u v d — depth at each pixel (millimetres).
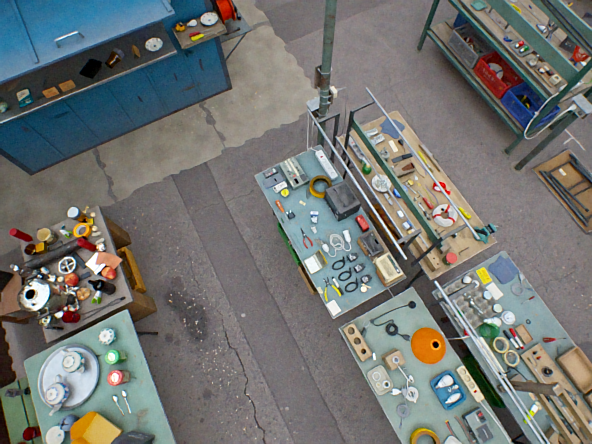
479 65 3549
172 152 3715
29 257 2736
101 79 2864
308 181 2717
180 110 3892
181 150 3722
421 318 2374
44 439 2161
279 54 4156
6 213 3501
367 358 2292
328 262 2527
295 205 2683
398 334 2327
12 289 2781
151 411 2210
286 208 2675
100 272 2658
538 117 3126
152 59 2928
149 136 3788
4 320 2882
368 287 2347
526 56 3103
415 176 2751
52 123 3264
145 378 2277
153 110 3711
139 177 3618
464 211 2620
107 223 2982
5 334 3024
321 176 2702
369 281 2475
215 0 3261
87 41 1966
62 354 2331
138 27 2004
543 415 2160
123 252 3256
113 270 2628
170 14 2032
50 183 3610
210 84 3787
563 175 3540
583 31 2526
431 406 2189
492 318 2322
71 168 3667
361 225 2556
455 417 2165
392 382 2240
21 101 2783
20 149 3327
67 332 2537
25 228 3442
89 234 2795
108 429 2177
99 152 3730
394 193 2687
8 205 3531
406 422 2161
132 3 2044
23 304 2242
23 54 1931
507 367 2259
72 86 2828
